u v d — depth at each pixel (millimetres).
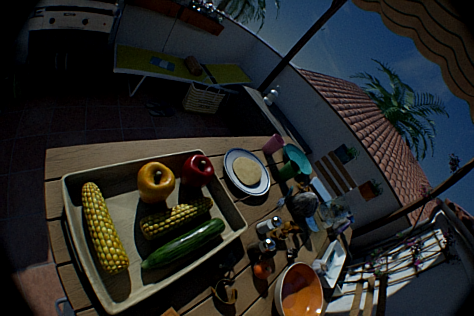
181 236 295
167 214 292
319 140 1849
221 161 552
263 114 1675
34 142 567
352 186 1242
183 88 1992
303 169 858
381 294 551
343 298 1039
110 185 284
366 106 4754
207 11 1460
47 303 233
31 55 384
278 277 402
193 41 1745
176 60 1699
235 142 669
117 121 1125
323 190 884
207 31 1570
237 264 363
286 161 850
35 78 525
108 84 1243
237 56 2319
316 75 3892
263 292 354
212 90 1792
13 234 265
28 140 532
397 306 575
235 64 2303
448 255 517
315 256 544
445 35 407
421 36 666
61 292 337
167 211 299
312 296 376
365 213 1558
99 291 148
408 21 675
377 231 1463
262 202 553
